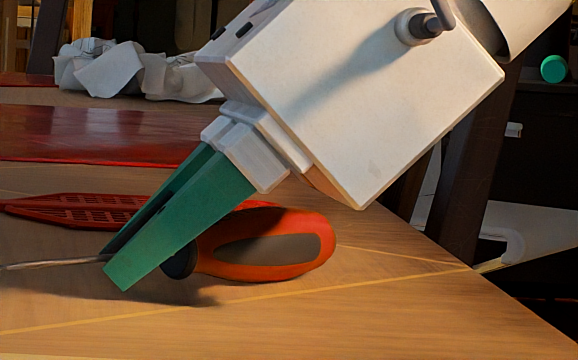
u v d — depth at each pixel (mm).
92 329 469
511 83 1060
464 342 485
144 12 10414
